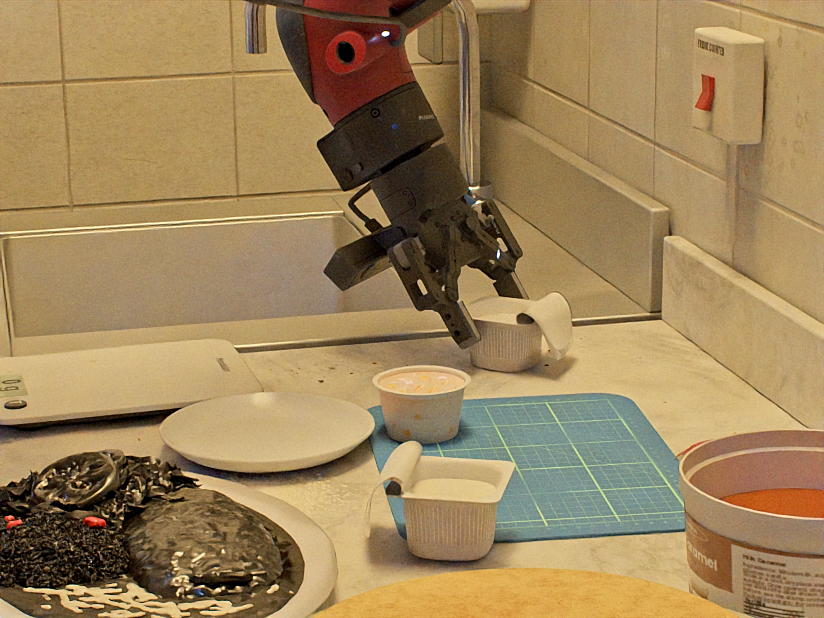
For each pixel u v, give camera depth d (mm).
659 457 1433
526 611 814
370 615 814
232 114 2330
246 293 2271
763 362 1572
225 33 2303
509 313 1697
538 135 2175
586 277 1959
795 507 1151
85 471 1286
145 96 2300
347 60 1721
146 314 2250
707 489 1157
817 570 1046
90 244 2214
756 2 1582
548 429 1498
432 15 1605
